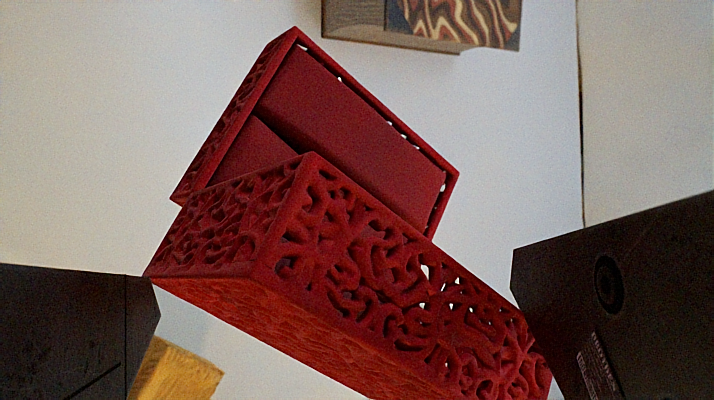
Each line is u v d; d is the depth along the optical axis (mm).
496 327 114
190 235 116
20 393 72
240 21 403
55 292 82
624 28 751
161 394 363
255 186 102
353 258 95
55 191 330
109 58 342
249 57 413
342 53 478
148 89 362
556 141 794
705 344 57
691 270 59
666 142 777
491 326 112
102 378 95
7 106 306
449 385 102
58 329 82
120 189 357
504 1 514
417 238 102
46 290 80
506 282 744
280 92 151
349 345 99
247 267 83
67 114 329
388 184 171
